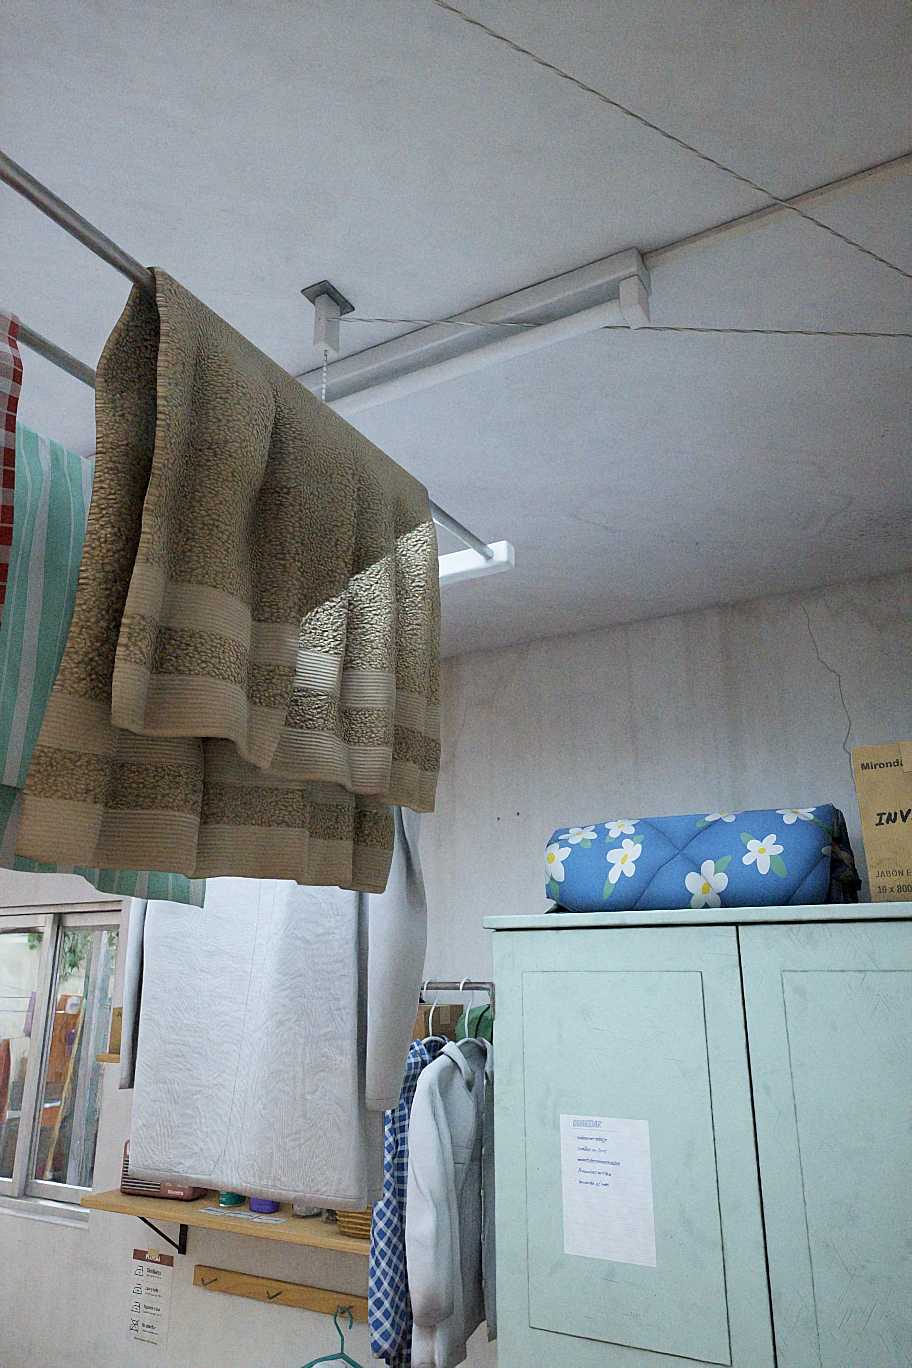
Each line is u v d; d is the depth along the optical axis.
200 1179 0.825
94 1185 2.610
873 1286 1.236
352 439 0.719
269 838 0.635
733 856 1.555
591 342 1.239
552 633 2.319
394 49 0.842
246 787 0.626
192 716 0.505
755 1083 1.374
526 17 0.814
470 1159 1.668
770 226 1.046
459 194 1.000
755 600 2.110
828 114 0.908
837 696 1.965
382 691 0.659
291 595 0.588
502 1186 1.519
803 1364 1.254
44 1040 2.971
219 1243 2.359
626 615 2.203
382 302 1.162
